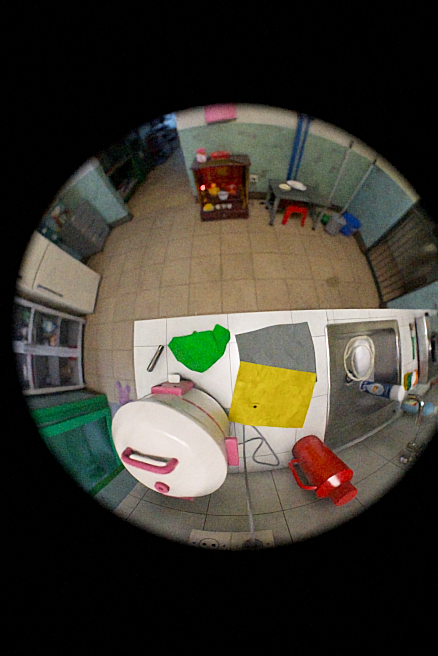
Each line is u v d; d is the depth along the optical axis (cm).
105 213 118.6
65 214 67.2
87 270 109.0
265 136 61.9
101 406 102.1
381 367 53.5
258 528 12.3
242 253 138.6
